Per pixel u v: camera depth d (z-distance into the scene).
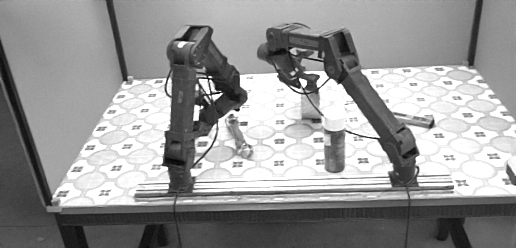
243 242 2.608
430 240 2.524
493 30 1.876
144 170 1.619
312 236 2.609
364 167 1.549
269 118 1.849
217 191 1.449
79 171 1.641
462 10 2.008
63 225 1.484
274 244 2.579
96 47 1.927
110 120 1.922
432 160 1.554
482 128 1.688
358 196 1.432
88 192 1.539
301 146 1.674
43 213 2.928
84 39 1.818
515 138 1.623
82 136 1.771
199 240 2.643
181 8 2.062
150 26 2.106
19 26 1.387
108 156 1.706
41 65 1.501
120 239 2.693
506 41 1.764
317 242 2.569
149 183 1.507
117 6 2.072
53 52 1.579
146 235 2.365
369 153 1.611
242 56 2.150
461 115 1.769
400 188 1.411
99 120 1.928
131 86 2.169
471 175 1.476
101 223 1.474
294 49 2.123
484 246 2.462
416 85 1.988
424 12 2.020
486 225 2.585
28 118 1.416
